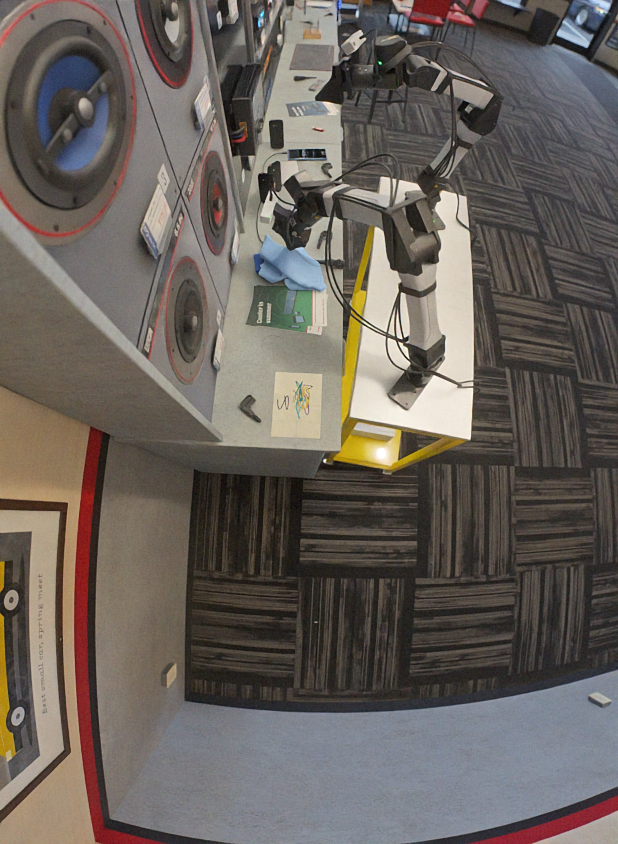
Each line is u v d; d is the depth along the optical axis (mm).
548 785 735
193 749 1041
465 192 2230
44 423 599
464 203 1032
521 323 1972
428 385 874
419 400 865
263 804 790
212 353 824
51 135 209
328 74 1288
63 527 638
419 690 1510
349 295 1981
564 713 1143
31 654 496
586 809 577
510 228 2161
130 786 772
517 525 1700
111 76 235
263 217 725
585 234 2203
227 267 890
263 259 969
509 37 3363
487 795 762
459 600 1616
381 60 494
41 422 590
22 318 268
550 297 2030
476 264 2064
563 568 1644
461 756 1000
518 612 1595
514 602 1608
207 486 1731
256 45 803
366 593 1626
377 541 1683
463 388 875
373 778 927
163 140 400
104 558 832
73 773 537
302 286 950
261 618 1594
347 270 2022
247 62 748
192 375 681
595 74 3295
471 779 858
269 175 917
